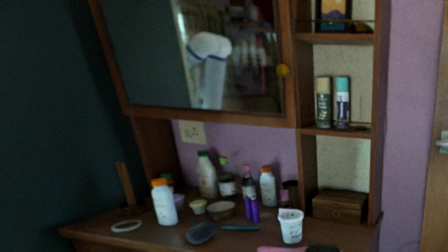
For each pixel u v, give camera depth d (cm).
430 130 93.8
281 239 85.3
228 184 106.1
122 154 107.9
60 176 91.8
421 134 94.9
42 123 86.7
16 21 80.2
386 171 102.0
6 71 79.3
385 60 83.8
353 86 91.9
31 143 85.0
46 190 89.1
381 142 92.0
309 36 78.6
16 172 82.9
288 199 94.0
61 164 91.7
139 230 86.7
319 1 83.5
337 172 103.7
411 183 101.5
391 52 88.2
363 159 99.8
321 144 101.2
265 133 107.0
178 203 98.7
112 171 105.3
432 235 88.3
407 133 95.8
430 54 86.1
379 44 75.2
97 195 101.7
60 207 92.6
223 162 103.9
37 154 86.4
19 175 83.5
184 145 116.8
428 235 88.5
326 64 91.3
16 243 84.6
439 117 75.8
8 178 81.6
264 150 109.6
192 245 80.3
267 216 98.8
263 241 83.9
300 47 82.7
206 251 77.9
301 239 85.5
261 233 88.0
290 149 107.1
